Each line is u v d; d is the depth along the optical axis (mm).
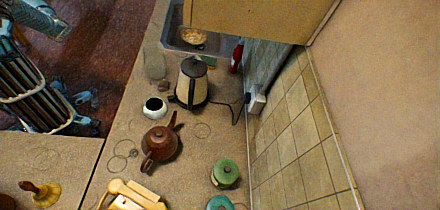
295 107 563
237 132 990
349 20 415
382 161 311
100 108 1926
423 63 271
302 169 497
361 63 372
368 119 343
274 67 686
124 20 2659
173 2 1494
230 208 718
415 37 285
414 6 291
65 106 1505
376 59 342
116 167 814
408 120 281
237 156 922
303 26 494
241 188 848
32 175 754
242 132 995
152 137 769
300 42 532
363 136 349
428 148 254
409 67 289
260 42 960
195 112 1013
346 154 381
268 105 762
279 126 648
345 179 365
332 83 440
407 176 274
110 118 1887
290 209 532
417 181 262
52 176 763
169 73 1124
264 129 774
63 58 2171
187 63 884
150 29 1296
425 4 276
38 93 1271
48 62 2113
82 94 1693
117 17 2667
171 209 765
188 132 947
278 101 678
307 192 469
